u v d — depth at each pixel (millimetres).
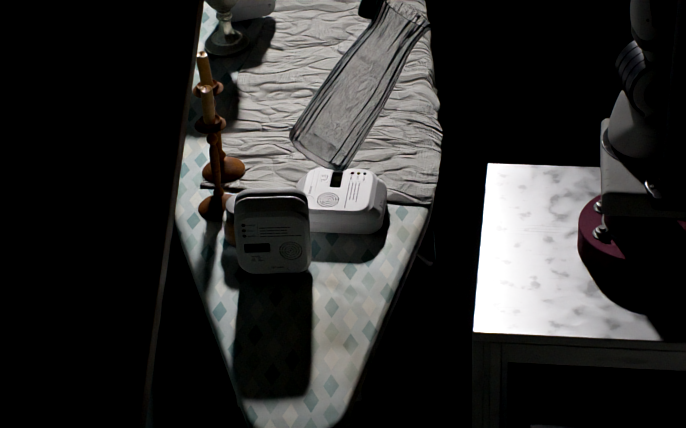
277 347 1835
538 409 2987
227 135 2188
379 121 2198
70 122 1207
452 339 3157
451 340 3155
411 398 3027
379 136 2169
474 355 2089
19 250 1036
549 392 3022
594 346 2052
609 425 2944
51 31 1272
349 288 1914
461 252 3367
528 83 3898
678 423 2939
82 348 958
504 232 2231
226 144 2171
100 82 1241
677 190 1960
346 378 1787
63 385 970
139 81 1249
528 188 2311
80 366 979
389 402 3021
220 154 2096
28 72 1234
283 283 1927
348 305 1888
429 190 2062
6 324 976
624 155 2047
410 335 3172
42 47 1251
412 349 3139
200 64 2003
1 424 946
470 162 3641
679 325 2056
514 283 2140
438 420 2976
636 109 2000
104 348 997
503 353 2083
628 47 2009
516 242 2211
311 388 1777
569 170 2342
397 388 3051
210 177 2101
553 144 3683
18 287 1005
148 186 1135
